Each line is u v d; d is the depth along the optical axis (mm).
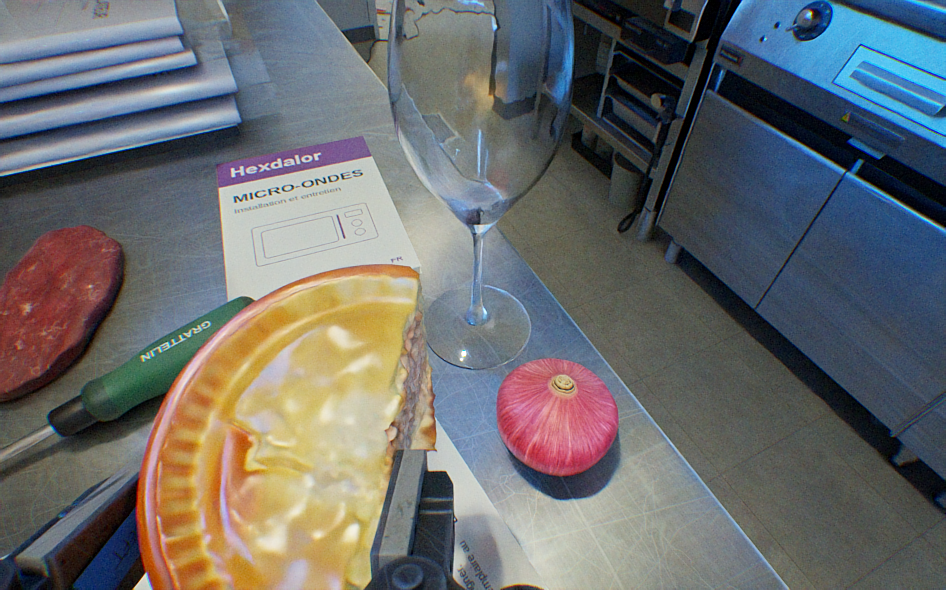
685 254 1718
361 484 114
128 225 450
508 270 410
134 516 109
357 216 444
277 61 672
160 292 396
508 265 414
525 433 262
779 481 1199
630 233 1791
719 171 1307
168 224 451
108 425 320
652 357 1437
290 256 410
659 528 278
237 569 106
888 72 890
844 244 1076
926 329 986
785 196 1162
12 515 284
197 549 108
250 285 389
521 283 401
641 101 1609
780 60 1058
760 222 1246
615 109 1724
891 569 1073
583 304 1571
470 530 276
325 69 656
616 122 1759
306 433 118
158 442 112
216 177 498
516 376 288
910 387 1051
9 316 362
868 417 1309
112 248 410
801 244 1166
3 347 346
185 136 526
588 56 2210
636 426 318
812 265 1159
